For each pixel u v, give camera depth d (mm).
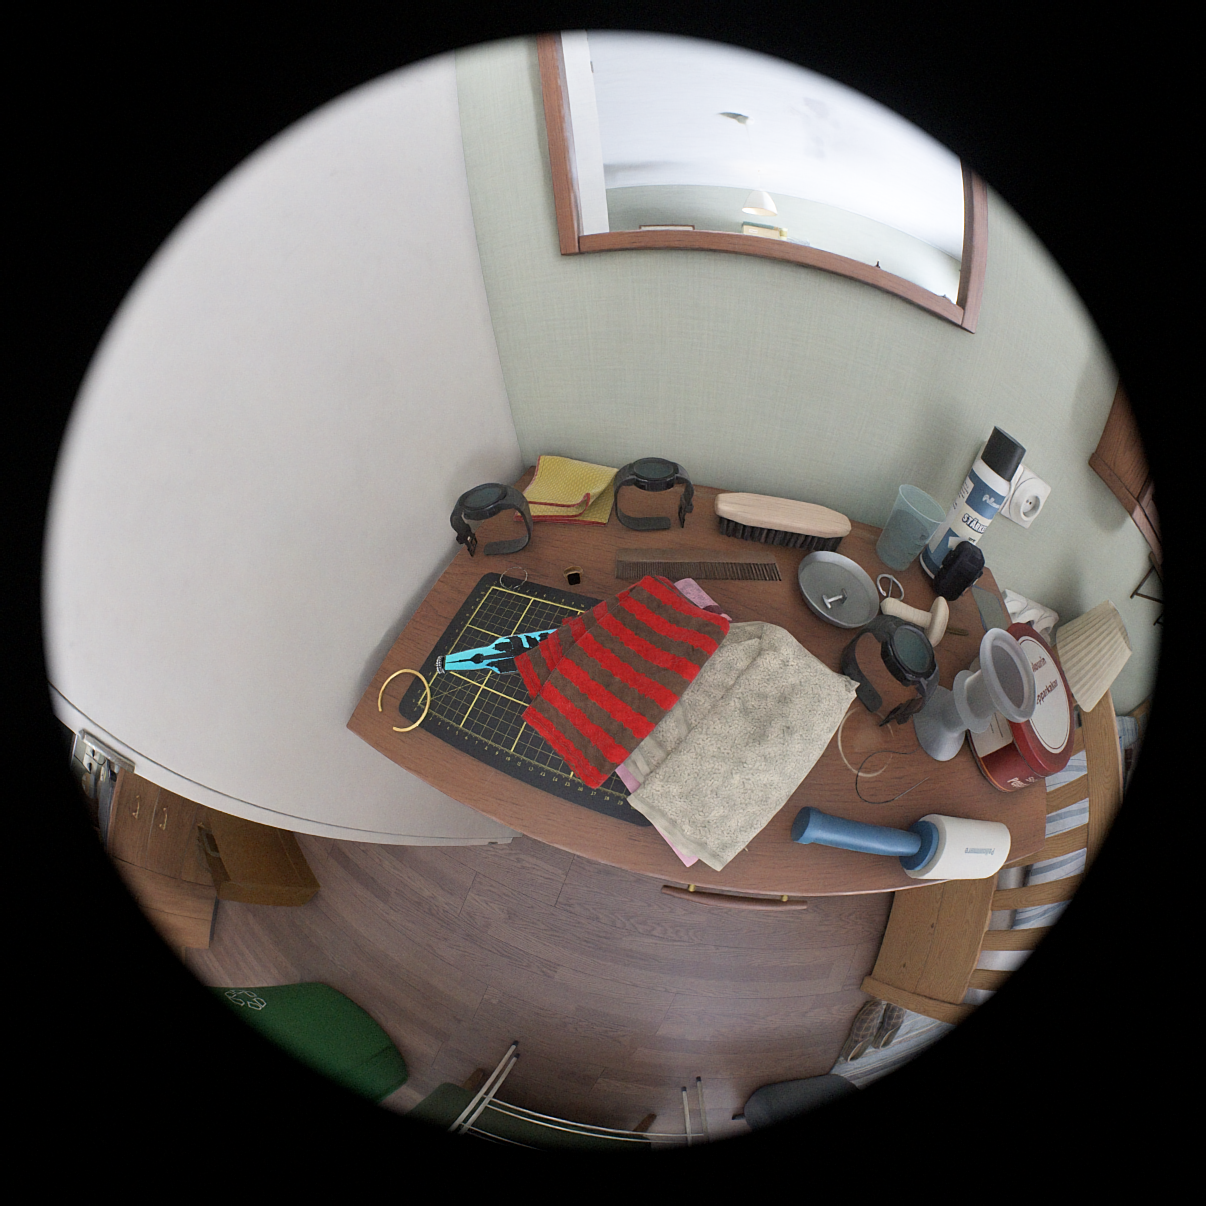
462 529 353
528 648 287
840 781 193
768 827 183
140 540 65
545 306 312
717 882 163
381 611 310
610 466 480
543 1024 405
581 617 285
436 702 262
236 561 148
